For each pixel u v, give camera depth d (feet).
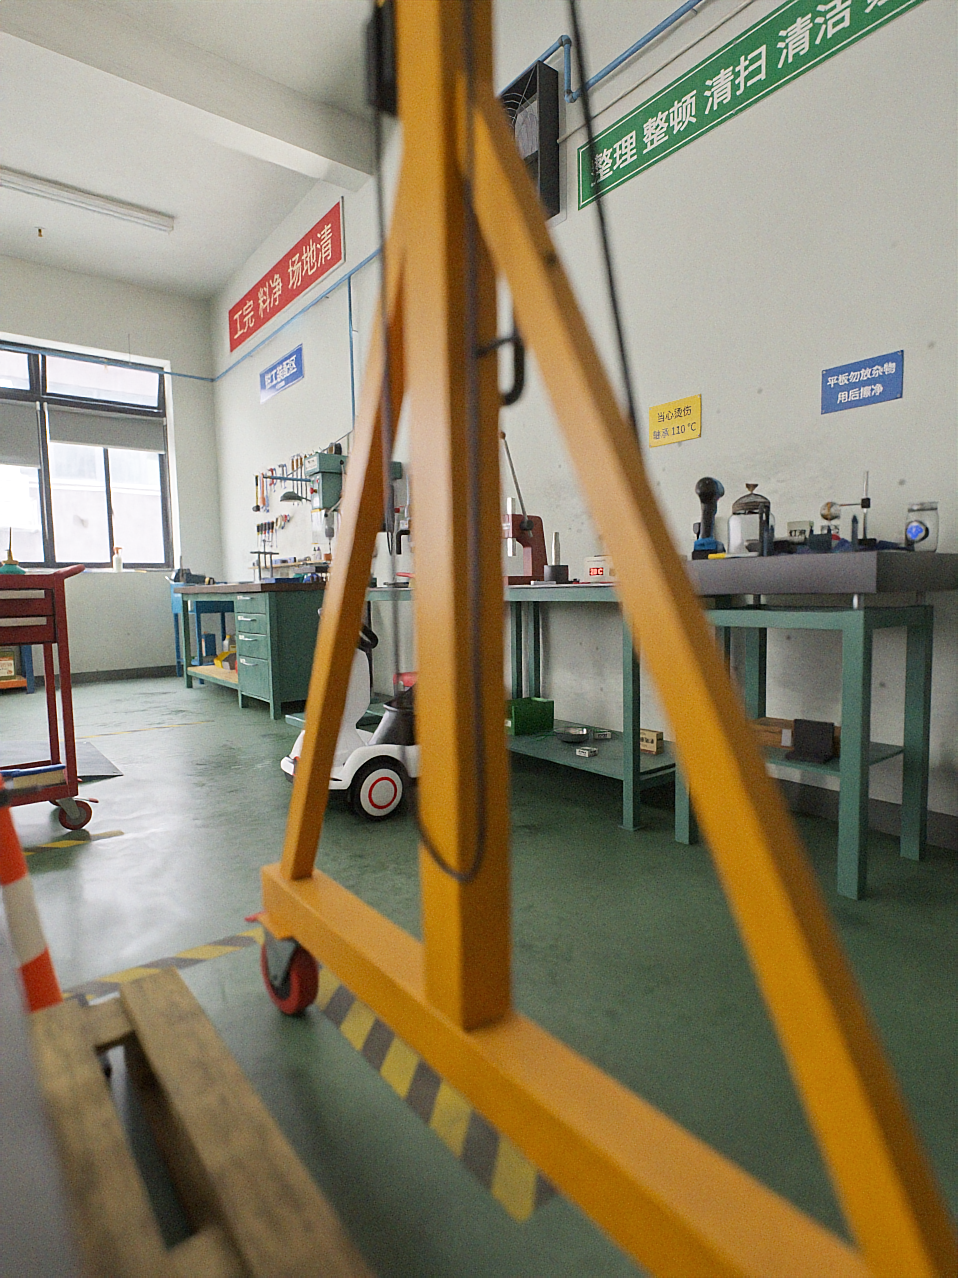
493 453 2.595
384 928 3.484
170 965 4.867
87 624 20.878
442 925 2.700
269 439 19.325
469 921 2.639
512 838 7.208
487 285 2.538
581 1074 2.414
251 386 20.124
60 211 17.071
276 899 4.115
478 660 2.394
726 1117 3.386
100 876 6.450
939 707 6.697
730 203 8.059
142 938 5.269
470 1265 2.673
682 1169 2.014
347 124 13.783
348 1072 3.757
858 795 5.583
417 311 2.563
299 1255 2.245
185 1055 3.230
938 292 6.481
